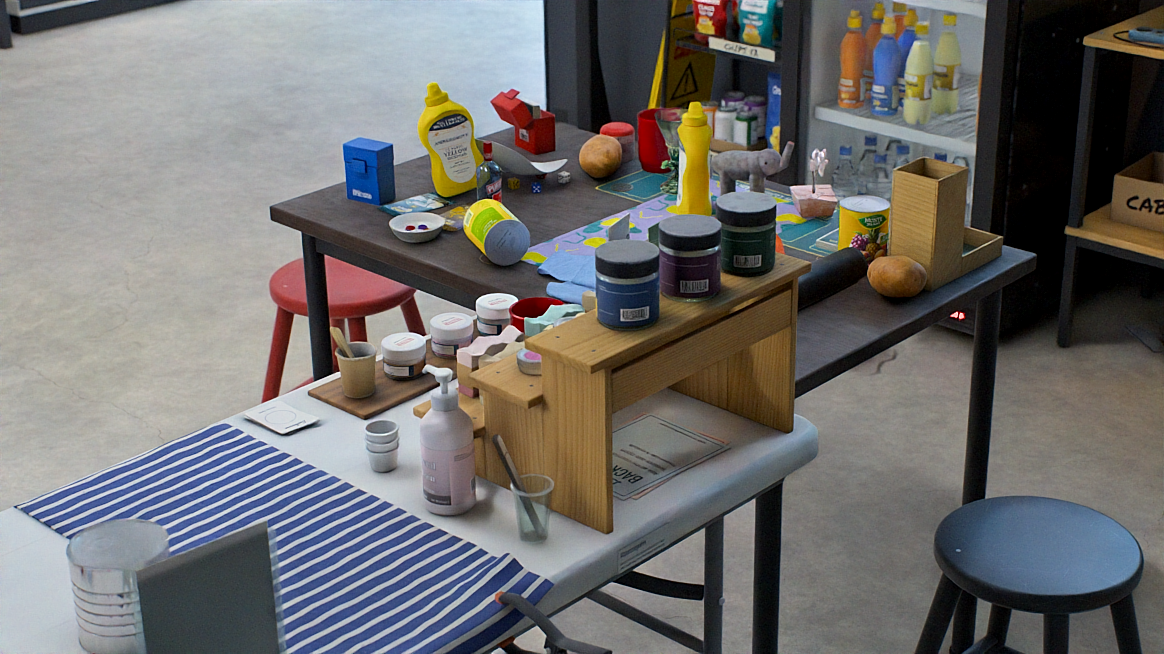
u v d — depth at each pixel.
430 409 2.169
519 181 3.271
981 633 3.278
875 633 3.283
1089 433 3.968
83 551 1.924
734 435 2.370
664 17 5.534
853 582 3.437
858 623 3.312
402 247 2.989
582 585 2.095
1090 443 3.926
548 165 3.275
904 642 3.256
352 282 3.630
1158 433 3.963
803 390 2.531
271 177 5.567
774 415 2.377
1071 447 3.911
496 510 2.203
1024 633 3.276
